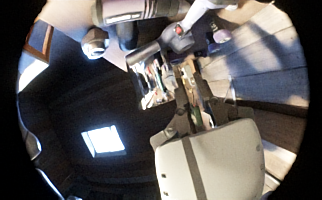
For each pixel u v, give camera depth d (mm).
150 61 303
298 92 111
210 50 383
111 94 1721
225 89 644
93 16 97
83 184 1716
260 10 153
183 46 242
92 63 1676
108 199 1693
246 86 428
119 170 1766
